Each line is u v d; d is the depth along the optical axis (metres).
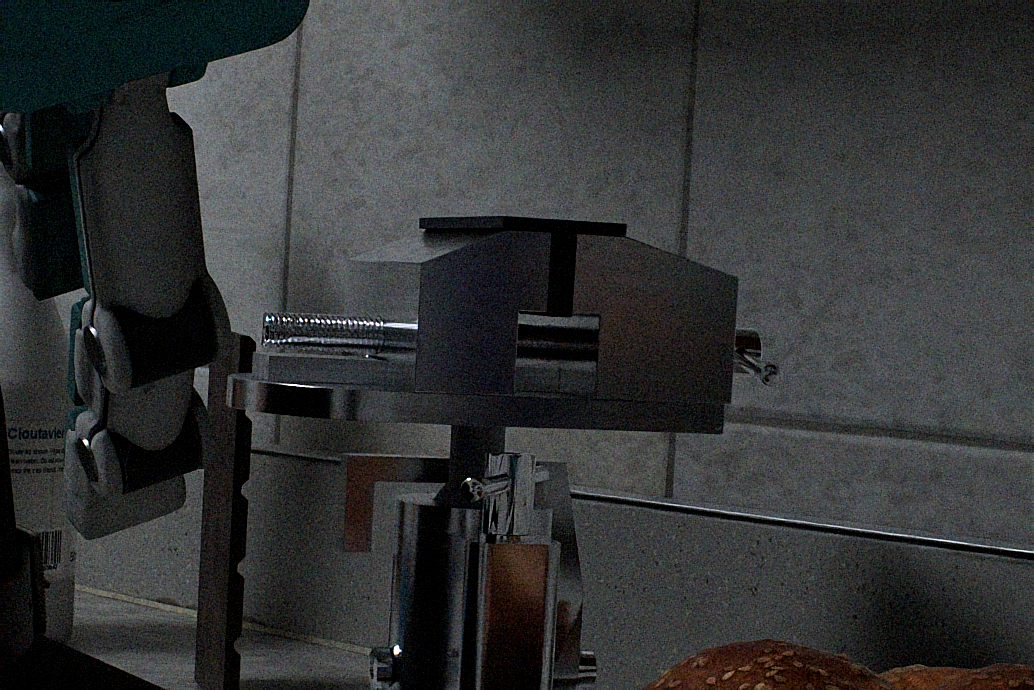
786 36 0.777
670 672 0.477
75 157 0.338
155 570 0.962
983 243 0.726
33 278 0.431
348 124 0.917
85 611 0.937
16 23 0.302
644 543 0.789
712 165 0.797
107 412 0.370
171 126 0.338
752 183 0.786
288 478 0.908
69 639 0.866
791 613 0.749
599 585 0.802
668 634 0.782
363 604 0.880
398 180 0.898
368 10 0.910
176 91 0.988
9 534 0.513
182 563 0.950
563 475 0.671
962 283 0.731
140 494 0.389
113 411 0.369
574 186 0.839
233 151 0.963
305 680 0.813
